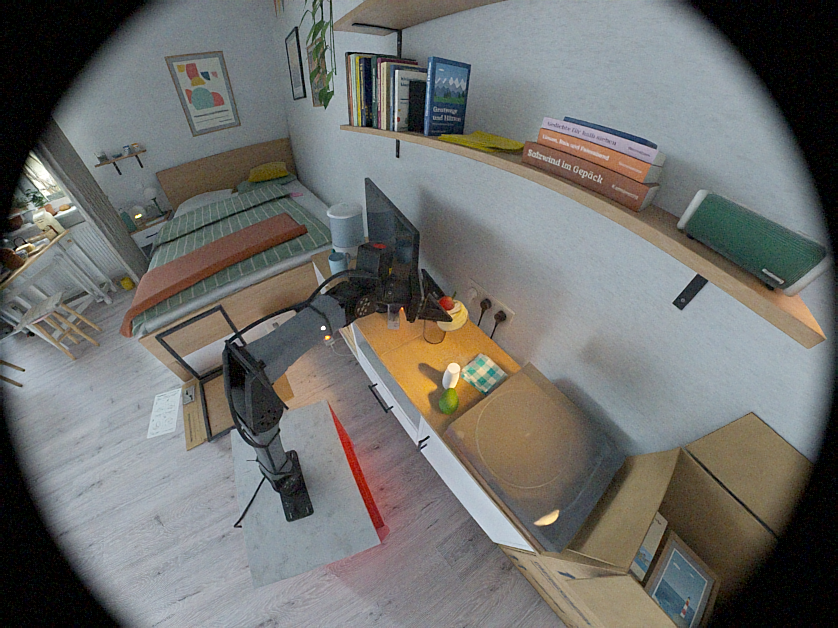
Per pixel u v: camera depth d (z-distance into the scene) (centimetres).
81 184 105.5
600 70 29.7
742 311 27.3
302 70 127.9
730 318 29.2
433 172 82.0
